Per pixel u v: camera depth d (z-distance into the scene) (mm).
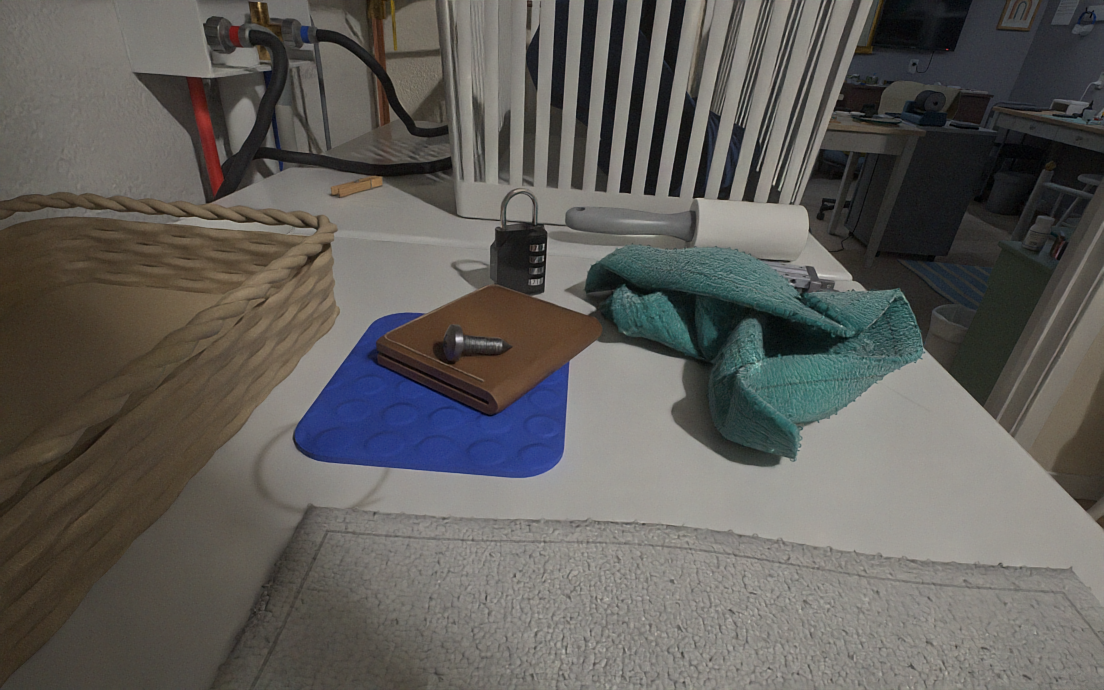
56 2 535
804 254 575
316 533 227
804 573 225
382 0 1141
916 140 3000
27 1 509
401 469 269
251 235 381
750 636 200
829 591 218
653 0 543
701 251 374
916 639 203
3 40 491
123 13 600
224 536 229
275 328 305
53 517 183
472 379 301
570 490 264
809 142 572
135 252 389
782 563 229
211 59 749
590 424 308
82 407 188
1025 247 1810
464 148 565
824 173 5668
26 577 177
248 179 783
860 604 214
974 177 3235
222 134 791
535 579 215
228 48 646
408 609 201
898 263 3449
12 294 360
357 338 373
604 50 509
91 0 572
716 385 316
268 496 249
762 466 287
